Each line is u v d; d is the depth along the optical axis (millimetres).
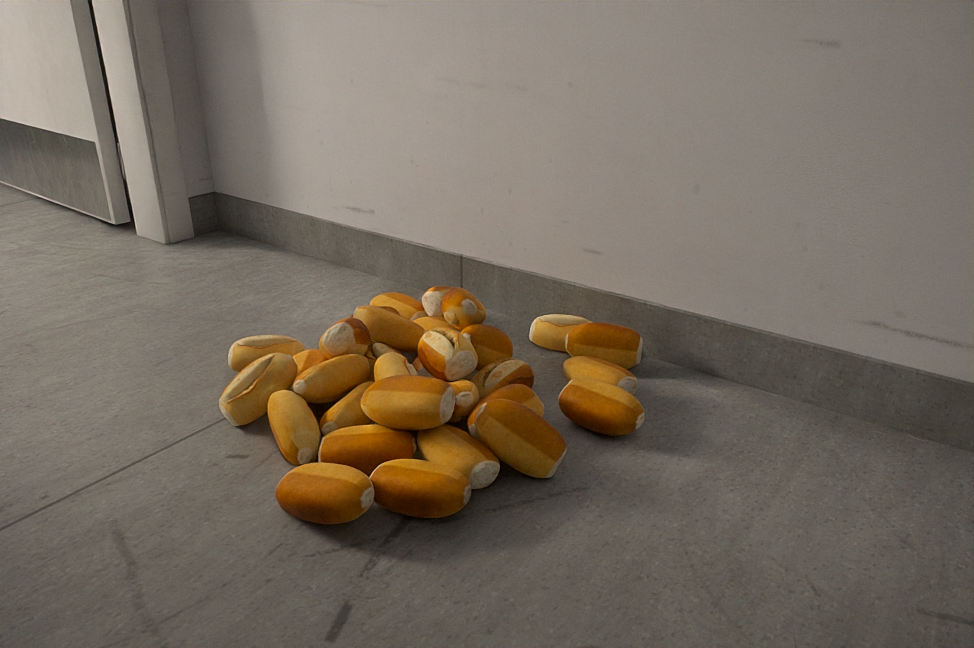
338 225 1714
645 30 1156
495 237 1462
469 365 1109
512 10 1280
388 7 1435
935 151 982
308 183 1737
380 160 1578
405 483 910
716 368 1265
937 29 938
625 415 1070
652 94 1182
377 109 1536
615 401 1086
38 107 2024
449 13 1357
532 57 1287
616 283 1334
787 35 1041
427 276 1598
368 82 1527
